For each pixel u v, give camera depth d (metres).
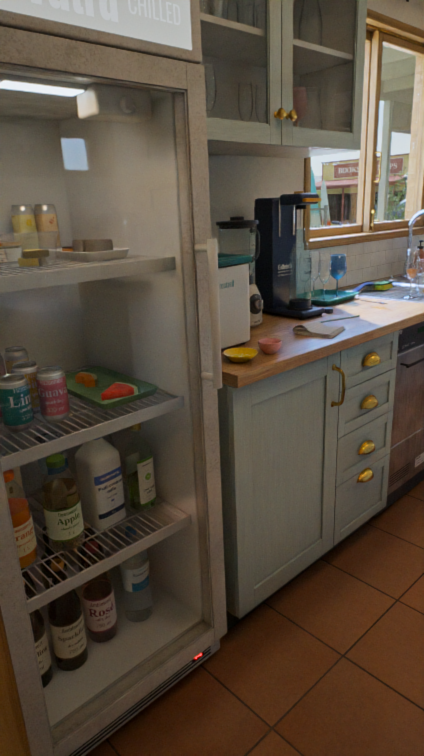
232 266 1.518
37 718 1.131
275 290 2.024
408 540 2.115
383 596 1.822
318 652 1.606
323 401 1.702
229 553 1.566
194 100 1.084
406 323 1.922
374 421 1.953
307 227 2.371
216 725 1.393
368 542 2.113
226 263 1.499
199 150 1.119
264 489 1.578
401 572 1.935
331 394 1.712
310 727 1.377
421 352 2.194
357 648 1.615
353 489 1.965
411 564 1.975
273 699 1.460
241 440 1.444
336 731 1.364
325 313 2.053
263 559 1.650
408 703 1.432
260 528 1.605
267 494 1.594
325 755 1.306
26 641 1.071
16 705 0.943
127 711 1.371
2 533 0.986
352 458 1.912
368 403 1.860
